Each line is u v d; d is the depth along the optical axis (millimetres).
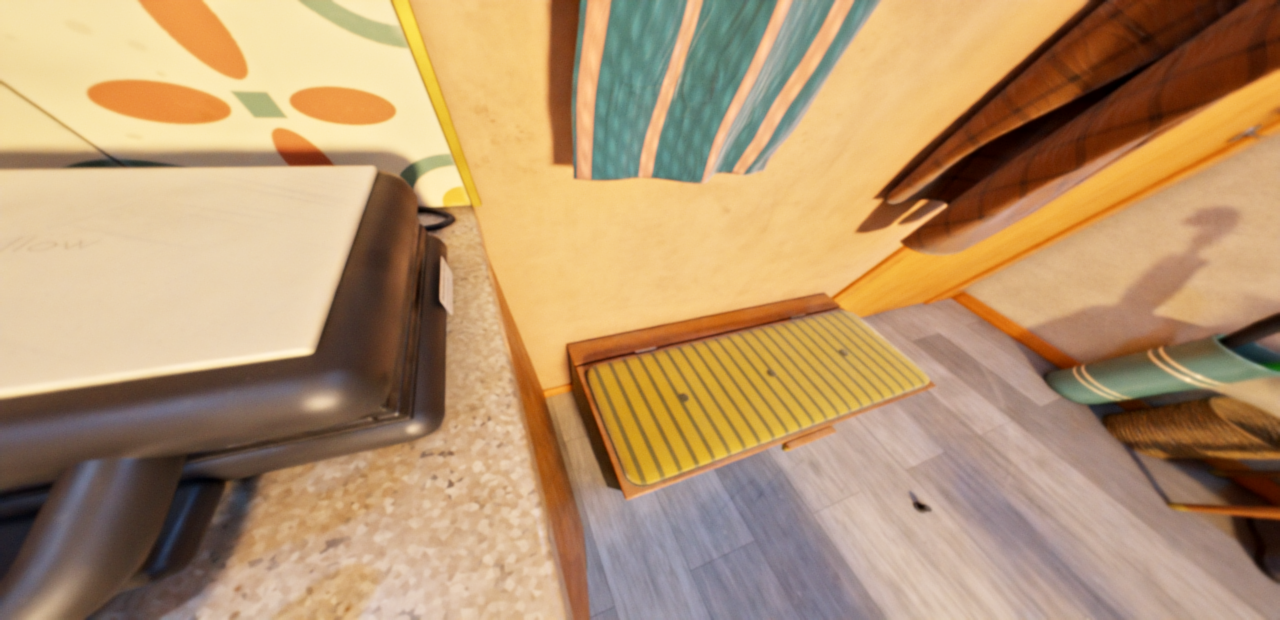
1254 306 951
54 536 70
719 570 750
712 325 777
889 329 1402
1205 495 1008
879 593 751
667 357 665
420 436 137
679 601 704
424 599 117
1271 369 887
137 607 108
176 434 78
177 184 137
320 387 87
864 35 280
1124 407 1215
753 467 924
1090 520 918
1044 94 344
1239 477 1043
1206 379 955
